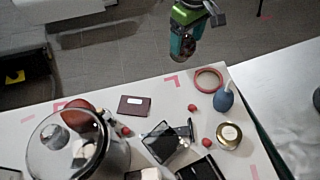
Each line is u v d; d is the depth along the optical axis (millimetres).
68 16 1500
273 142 734
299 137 735
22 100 1649
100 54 1792
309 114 768
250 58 1630
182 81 711
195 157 593
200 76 713
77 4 1438
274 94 815
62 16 1491
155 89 706
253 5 1882
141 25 1905
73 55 1814
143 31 1869
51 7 1421
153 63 1697
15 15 2116
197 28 601
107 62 1746
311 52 886
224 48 1698
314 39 913
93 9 1492
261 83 841
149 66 1687
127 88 719
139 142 627
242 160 579
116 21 1957
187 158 593
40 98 1642
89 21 1989
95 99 711
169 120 650
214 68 723
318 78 829
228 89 560
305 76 838
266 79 847
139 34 1857
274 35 1708
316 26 1708
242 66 886
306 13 1779
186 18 489
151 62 1704
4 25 2061
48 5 1406
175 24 526
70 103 643
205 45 1731
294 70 854
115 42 1840
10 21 2081
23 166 629
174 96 687
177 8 496
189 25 516
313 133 737
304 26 1720
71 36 1920
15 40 1958
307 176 680
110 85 1637
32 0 1365
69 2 1416
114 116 675
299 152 713
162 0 2011
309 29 1701
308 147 718
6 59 1663
